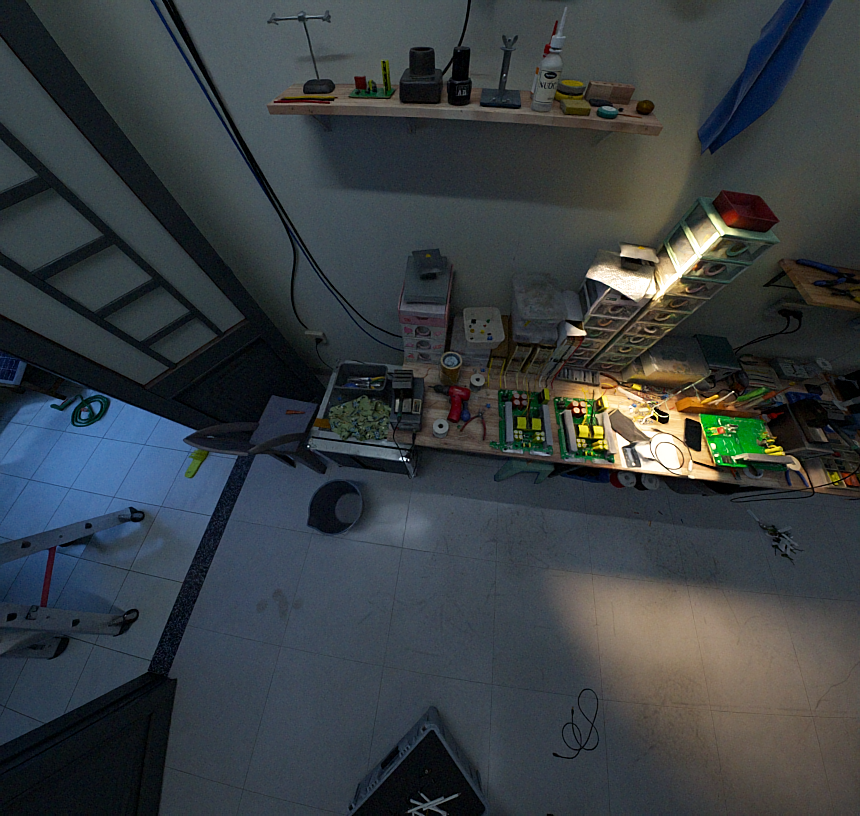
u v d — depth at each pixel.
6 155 0.479
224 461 1.730
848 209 0.645
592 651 1.296
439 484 1.670
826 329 1.007
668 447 1.006
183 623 1.333
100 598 1.375
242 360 1.219
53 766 0.743
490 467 1.718
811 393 1.111
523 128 0.622
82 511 1.577
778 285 0.846
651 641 1.310
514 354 1.024
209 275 0.898
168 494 1.632
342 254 1.022
